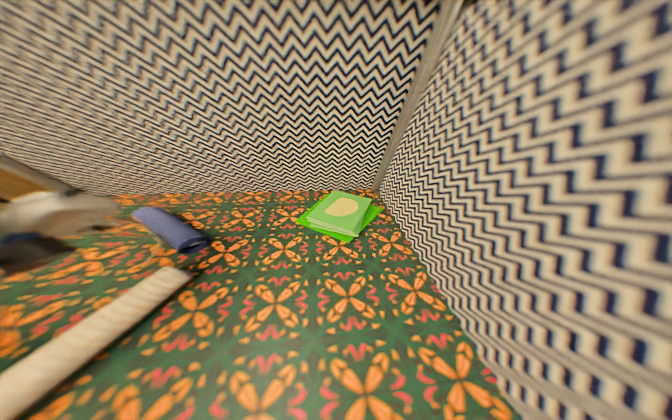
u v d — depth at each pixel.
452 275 0.330
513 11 0.205
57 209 0.228
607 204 0.147
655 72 0.123
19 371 0.206
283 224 0.527
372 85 0.376
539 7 0.182
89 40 0.281
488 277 0.258
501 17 0.218
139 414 0.220
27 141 0.421
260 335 0.294
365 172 0.631
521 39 0.199
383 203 0.642
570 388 0.178
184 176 0.571
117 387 0.239
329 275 0.391
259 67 0.331
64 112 0.372
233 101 0.381
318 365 0.265
